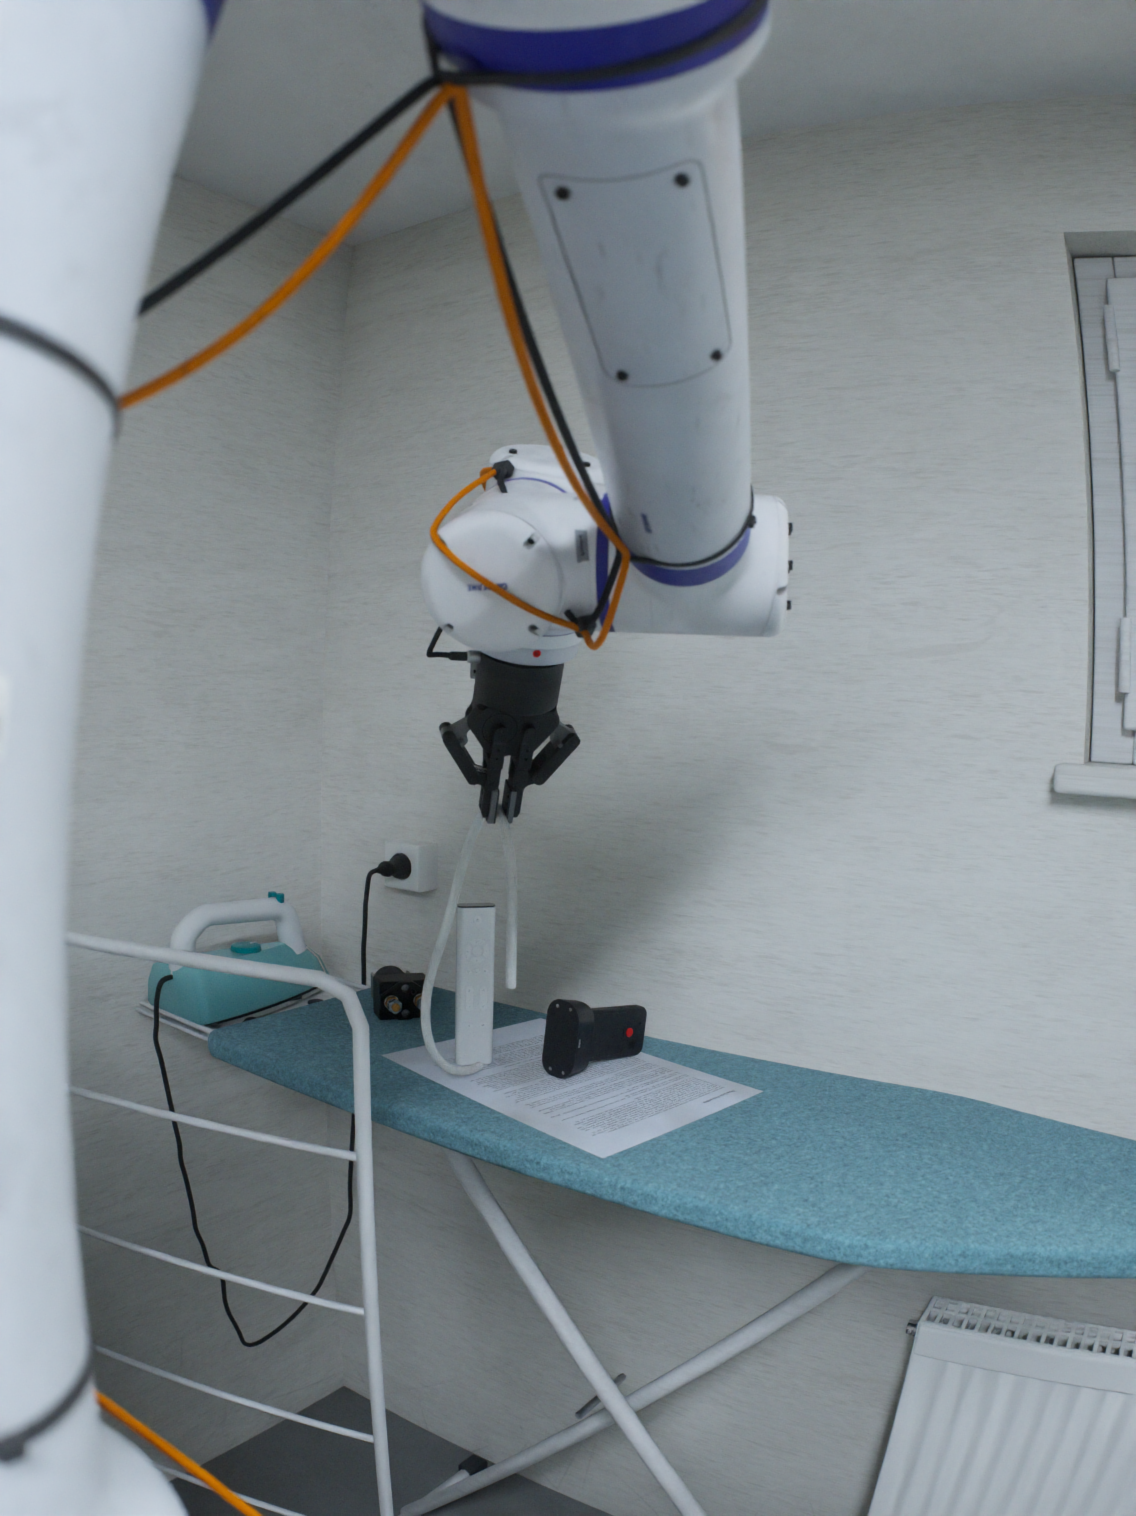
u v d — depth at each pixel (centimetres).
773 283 114.3
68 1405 17.1
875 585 110.3
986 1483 93.7
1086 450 98.5
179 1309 137.5
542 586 67.5
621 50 23.8
